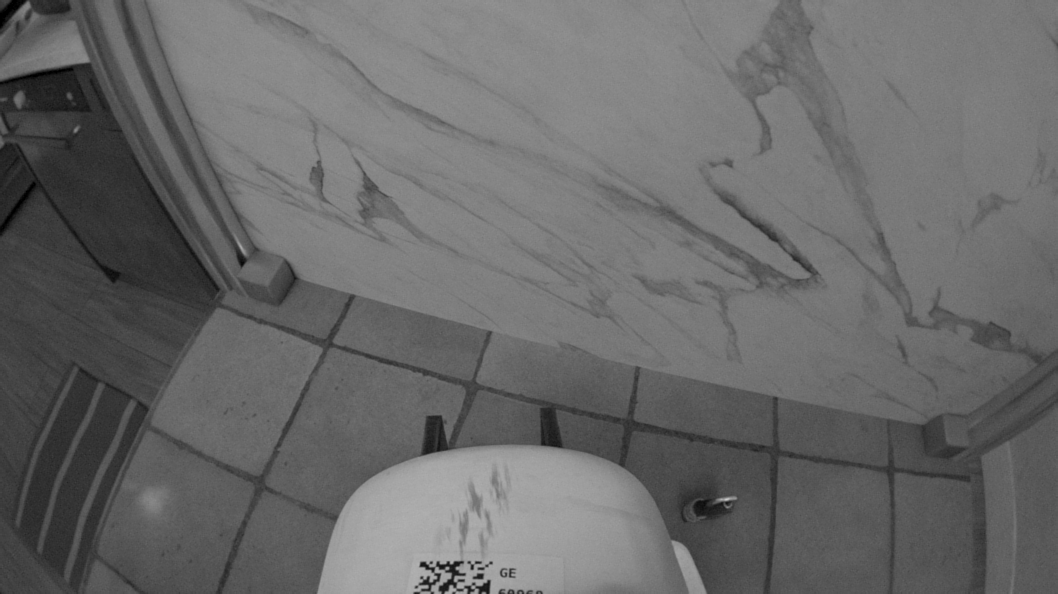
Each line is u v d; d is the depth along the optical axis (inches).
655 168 10.00
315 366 15.86
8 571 22.25
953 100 6.49
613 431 15.35
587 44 8.13
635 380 16.53
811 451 15.12
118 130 24.89
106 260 44.42
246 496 12.85
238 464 13.43
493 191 11.74
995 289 9.41
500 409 15.56
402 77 9.59
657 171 10.05
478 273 14.67
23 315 44.39
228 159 13.07
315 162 12.35
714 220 10.70
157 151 11.04
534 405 15.73
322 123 11.13
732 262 11.61
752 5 6.70
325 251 15.86
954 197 8.02
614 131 9.52
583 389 16.20
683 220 10.96
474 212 12.52
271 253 16.98
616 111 9.13
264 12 8.72
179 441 13.51
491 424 15.22
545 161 10.60
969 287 9.72
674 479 14.45
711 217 10.65
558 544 2.79
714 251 11.48
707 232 11.05
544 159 10.56
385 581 2.58
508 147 10.53
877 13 5.98
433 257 14.57
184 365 15.22
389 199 12.89
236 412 14.48
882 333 12.14
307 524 12.65
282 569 11.70
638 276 12.97
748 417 15.87
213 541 11.78
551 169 10.75
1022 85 5.45
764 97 7.97
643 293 13.50
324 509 13.01
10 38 20.64
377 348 16.51
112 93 9.44
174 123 11.38
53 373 40.75
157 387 42.56
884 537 13.04
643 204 10.89
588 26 7.84
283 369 15.65
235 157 12.92
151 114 10.33
